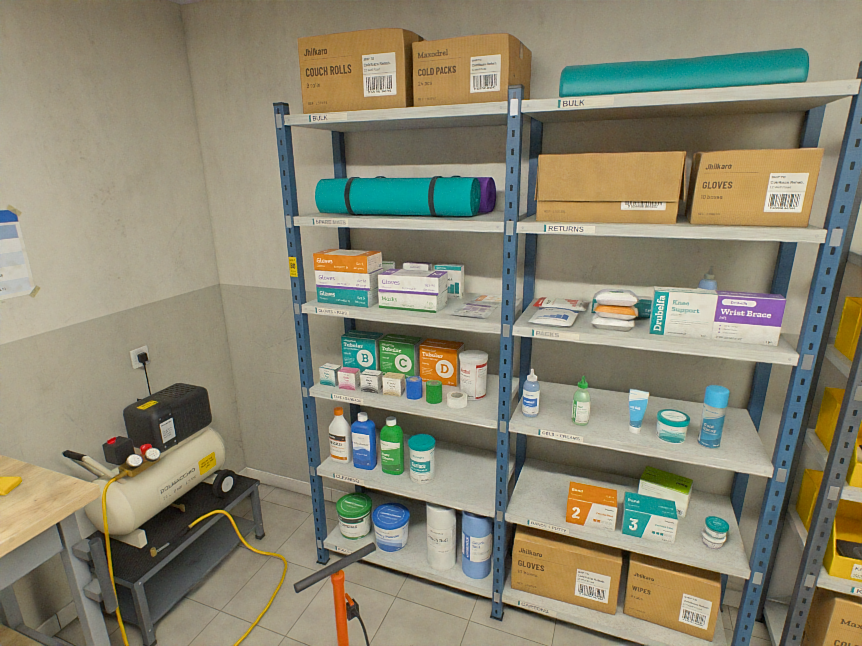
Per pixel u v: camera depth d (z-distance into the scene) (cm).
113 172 203.1
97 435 207.8
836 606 157.7
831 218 125.2
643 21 162.6
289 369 261.7
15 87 168.5
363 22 196.3
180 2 221.5
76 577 146.1
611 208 148.0
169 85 223.2
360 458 213.7
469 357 189.9
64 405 194.0
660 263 181.1
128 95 205.8
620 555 184.3
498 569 195.3
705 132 164.9
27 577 187.6
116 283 209.0
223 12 217.5
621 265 186.3
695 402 188.8
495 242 201.6
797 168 128.7
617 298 155.1
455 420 183.5
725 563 161.7
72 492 140.3
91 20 189.3
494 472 211.9
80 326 196.8
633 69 135.8
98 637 154.6
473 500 194.1
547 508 189.0
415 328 226.6
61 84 181.7
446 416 184.5
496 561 194.6
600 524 177.0
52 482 144.9
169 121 225.0
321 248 233.2
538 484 203.4
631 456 205.9
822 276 129.3
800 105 138.1
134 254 215.4
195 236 244.9
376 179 178.1
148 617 189.3
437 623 201.1
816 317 132.4
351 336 217.8
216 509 220.2
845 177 121.9
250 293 256.9
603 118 167.0
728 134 162.7
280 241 240.7
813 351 134.8
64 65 182.0
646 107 137.9
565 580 191.5
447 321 173.3
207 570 218.0
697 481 198.6
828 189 157.1
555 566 191.1
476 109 149.7
